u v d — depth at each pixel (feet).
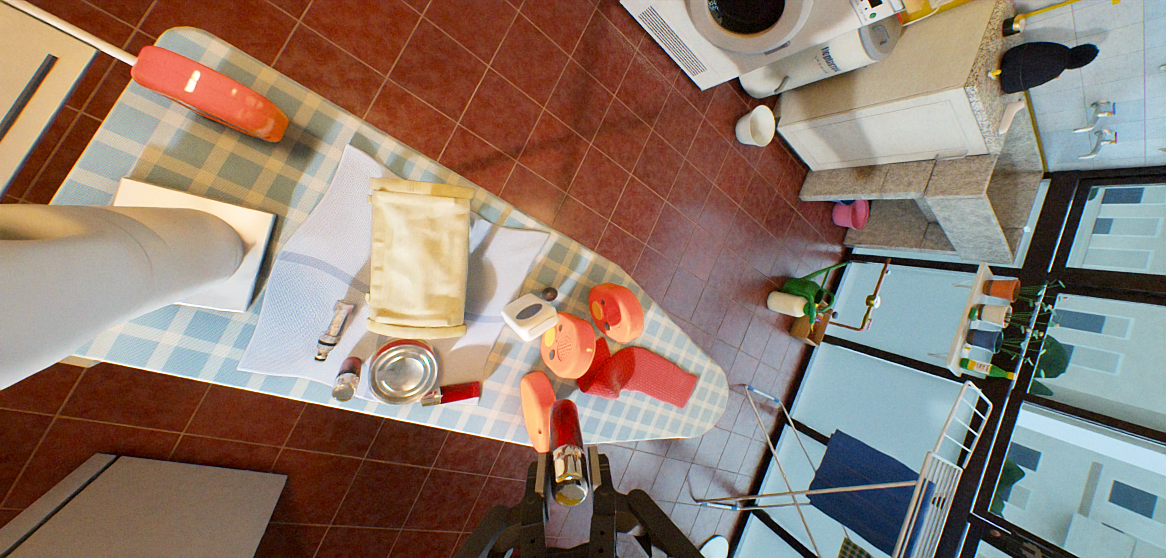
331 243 1.482
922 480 4.928
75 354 1.191
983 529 5.576
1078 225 6.186
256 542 3.071
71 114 2.894
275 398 3.775
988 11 4.622
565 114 4.928
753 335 7.588
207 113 1.069
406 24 3.911
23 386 2.954
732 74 5.367
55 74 1.116
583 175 5.180
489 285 1.827
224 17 3.239
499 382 1.922
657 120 5.686
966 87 4.447
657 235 5.984
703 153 6.246
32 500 3.056
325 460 4.069
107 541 2.604
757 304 7.523
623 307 1.769
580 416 2.206
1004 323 6.207
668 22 5.001
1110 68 4.852
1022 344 5.765
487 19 4.298
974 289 6.259
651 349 2.418
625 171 5.517
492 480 5.101
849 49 4.856
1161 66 4.594
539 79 4.692
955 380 6.500
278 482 3.731
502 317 1.877
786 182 7.466
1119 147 5.744
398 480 4.481
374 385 1.515
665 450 6.740
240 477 3.584
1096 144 5.631
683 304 6.480
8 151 1.092
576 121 5.020
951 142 5.300
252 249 1.337
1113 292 5.654
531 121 4.713
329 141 1.440
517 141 4.658
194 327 1.318
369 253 1.554
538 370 2.026
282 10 3.422
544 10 4.610
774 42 4.445
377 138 1.516
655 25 5.150
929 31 5.137
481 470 5.001
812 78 5.577
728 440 7.636
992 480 5.729
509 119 4.573
